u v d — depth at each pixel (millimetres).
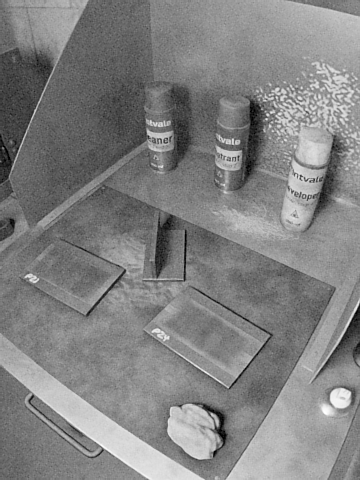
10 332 590
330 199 813
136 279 666
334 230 748
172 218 769
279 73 697
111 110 809
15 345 574
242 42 694
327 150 606
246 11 643
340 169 762
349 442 456
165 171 869
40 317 611
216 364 544
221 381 526
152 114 761
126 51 757
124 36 730
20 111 874
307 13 584
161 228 735
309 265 687
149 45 807
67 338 585
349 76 621
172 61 816
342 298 631
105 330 596
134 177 870
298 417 496
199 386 531
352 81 624
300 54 646
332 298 636
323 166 625
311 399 514
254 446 471
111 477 1181
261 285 653
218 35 710
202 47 750
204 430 453
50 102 658
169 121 778
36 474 1172
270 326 597
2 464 1187
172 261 681
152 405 511
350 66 607
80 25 624
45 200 761
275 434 481
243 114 687
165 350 572
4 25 1073
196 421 462
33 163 691
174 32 759
